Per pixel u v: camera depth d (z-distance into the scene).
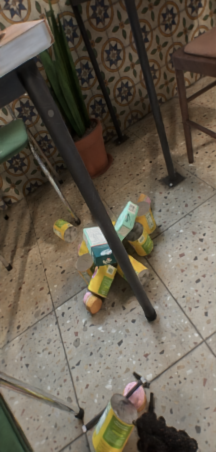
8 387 0.482
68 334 0.908
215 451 0.572
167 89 1.746
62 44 1.188
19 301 1.106
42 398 0.567
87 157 1.430
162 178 1.260
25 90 0.389
